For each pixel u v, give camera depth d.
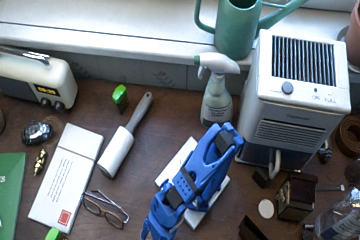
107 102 0.948
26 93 0.883
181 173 0.638
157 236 0.676
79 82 0.970
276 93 0.632
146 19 0.858
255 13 0.714
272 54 0.737
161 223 0.668
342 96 0.633
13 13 0.855
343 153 0.901
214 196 0.836
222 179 0.689
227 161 0.667
